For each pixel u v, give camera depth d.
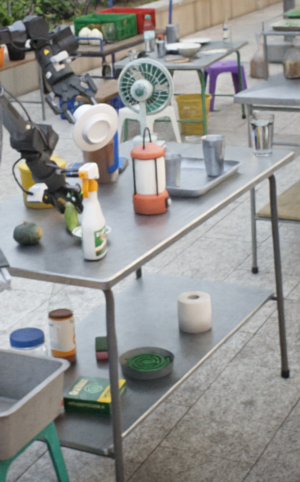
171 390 2.901
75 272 2.490
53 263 2.559
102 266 2.515
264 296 3.478
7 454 2.282
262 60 8.626
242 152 3.430
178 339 3.206
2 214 2.969
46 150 2.752
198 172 3.236
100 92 6.978
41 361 2.485
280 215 4.376
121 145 3.632
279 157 3.339
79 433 2.704
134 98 3.399
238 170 3.229
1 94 2.484
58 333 3.063
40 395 2.360
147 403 2.832
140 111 3.414
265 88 4.388
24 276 2.543
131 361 3.076
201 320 3.229
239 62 7.170
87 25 8.580
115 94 6.949
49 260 2.581
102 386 2.869
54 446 2.515
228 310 3.389
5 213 2.976
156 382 2.945
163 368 2.960
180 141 6.463
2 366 2.542
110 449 2.629
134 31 8.455
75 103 7.612
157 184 2.846
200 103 6.871
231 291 3.539
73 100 7.610
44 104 7.685
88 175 2.495
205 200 2.960
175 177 3.081
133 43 8.225
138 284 3.659
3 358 2.537
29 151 2.732
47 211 2.966
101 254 2.560
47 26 2.853
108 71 9.058
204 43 7.198
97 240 2.544
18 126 2.620
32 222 2.879
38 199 2.728
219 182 3.094
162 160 2.855
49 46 2.885
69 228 2.767
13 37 2.837
